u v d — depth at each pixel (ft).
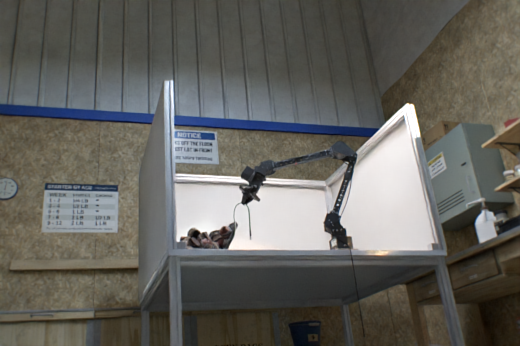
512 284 10.297
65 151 13.930
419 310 11.934
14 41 14.810
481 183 11.665
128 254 13.282
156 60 15.833
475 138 12.157
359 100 17.303
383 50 17.243
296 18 18.023
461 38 13.668
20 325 10.208
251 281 9.213
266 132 15.844
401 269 9.287
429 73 14.967
